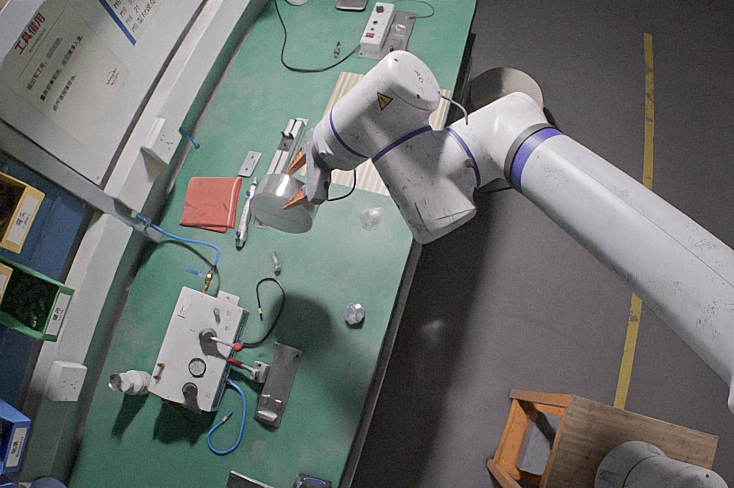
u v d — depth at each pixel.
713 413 1.510
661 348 1.633
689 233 0.353
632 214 0.395
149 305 1.088
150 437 0.977
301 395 0.974
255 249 1.101
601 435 0.900
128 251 1.101
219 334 0.974
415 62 0.567
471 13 1.267
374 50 1.241
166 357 0.925
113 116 0.891
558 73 2.106
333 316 1.024
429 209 0.569
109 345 1.092
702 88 1.989
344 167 0.668
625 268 0.399
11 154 0.639
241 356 1.018
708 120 1.927
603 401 1.604
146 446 0.971
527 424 1.488
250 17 1.361
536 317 1.749
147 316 1.079
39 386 0.802
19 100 0.646
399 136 0.566
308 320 1.028
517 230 1.875
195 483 0.931
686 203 1.810
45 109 0.707
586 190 0.442
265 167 1.172
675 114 1.959
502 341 1.737
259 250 1.098
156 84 1.039
